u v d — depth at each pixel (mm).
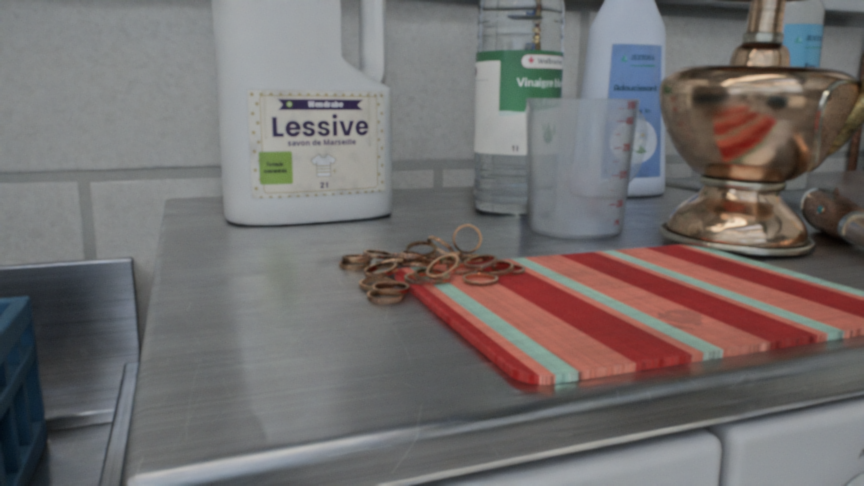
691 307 328
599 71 708
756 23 459
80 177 776
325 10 531
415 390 240
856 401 289
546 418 229
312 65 534
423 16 877
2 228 757
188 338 291
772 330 295
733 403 258
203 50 793
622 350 270
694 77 445
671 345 276
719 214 465
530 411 228
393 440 210
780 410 270
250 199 542
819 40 773
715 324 303
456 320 306
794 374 267
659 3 998
